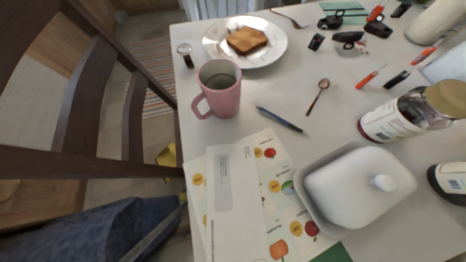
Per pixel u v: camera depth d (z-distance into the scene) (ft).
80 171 0.662
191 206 0.706
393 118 0.679
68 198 2.466
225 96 0.669
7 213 1.798
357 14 1.490
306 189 0.702
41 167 0.541
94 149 0.777
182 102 0.994
